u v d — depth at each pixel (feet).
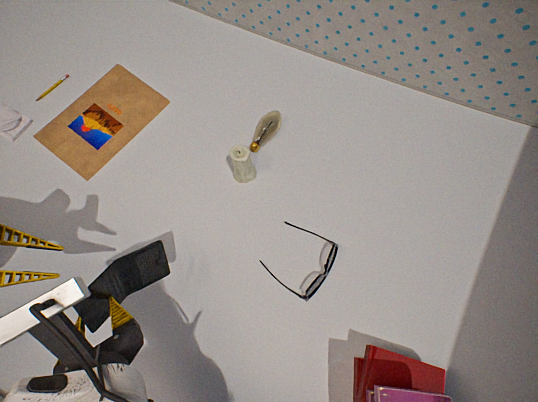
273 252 2.962
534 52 2.694
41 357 2.800
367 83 3.466
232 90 3.529
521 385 2.575
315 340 2.720
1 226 1.719
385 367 2.369
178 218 3.110
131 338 1.654
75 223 3.148
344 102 3.411
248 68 3.606
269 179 3.187
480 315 2.723
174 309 2.855
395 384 2.335
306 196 3.113
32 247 1.790
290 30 3.495
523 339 2.662
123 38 3.814
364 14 2.992
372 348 2.410
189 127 3.414
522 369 2.604
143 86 3.593
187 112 3.472
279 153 3.269
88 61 3.735
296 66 3.581
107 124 3.467
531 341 2.657
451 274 2.830
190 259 2.982
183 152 3.327
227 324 2.793
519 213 2.963
